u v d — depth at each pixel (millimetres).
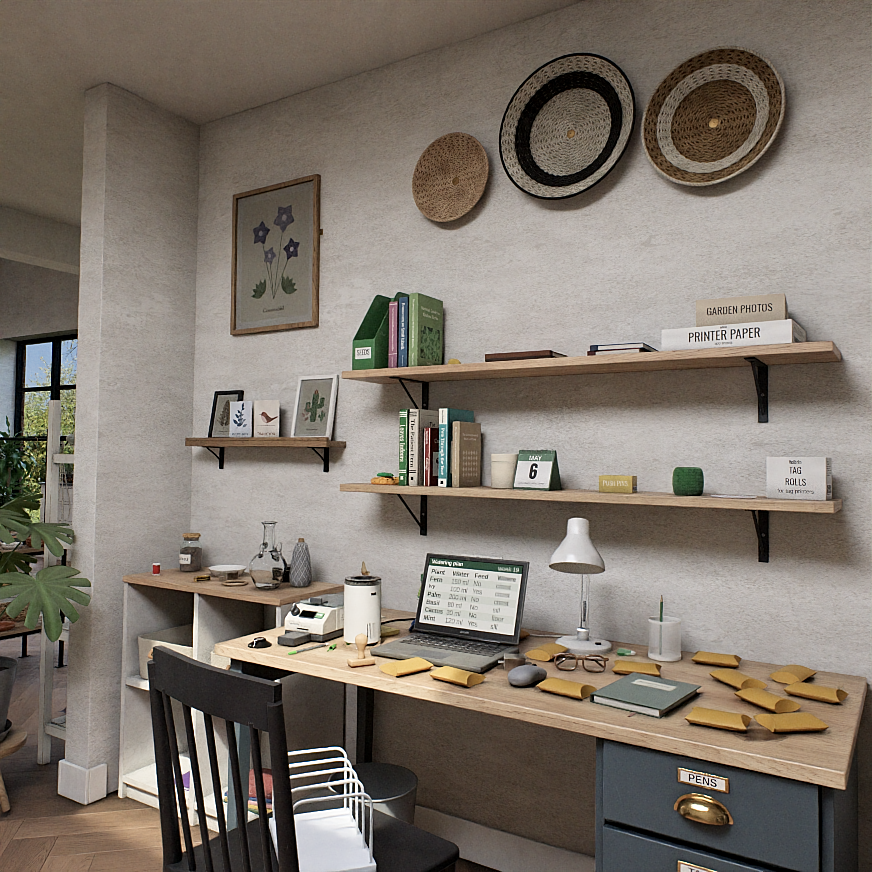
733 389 2015
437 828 2426
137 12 2374
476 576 2100
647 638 2110
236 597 2479
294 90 2871
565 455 2259
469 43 2493
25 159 3584
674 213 2115
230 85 2838
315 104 2842
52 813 2639
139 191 2931
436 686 1696
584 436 2230
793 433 1934
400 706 2537
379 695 2584
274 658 1935
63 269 4735
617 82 2168
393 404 2599
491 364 2152
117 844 2436
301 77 2771
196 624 2586
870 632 1827
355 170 2727
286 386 2865
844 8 1909
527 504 2319
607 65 2178
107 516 2801
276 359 2897
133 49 2593
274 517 2872
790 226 1956
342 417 2716
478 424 2357
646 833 1597
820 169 1924
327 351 2764
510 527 2346
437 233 2531
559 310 2288
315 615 2102
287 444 2703
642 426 2140
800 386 1929
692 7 2111
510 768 2315
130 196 2897
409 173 2601
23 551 4253
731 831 1355
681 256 2101
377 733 2582
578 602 2220
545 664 1887
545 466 2138
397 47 2559
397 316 2388
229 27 2452
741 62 1997
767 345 1768
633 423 2154
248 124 3027
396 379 2450
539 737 2269
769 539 1954
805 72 1951
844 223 1891
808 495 1785
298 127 2883
